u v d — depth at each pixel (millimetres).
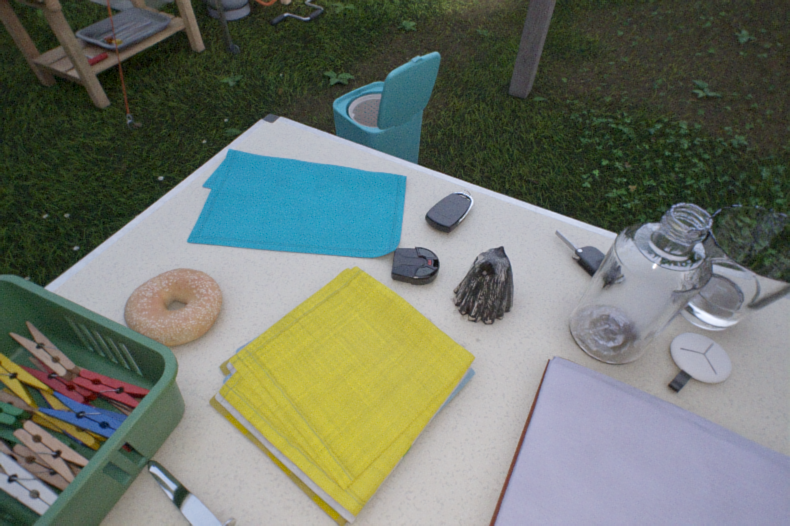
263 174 593
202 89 1993
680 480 355
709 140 1830
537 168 1707
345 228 537
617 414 384
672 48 2289
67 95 1934
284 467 369
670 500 347
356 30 2371
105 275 489
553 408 388
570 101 1951
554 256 518
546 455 364
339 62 2127
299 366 409
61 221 1489
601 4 2610
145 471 369
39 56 1892
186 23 2097
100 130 1793
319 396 392
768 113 1895
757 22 2477
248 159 606
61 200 1548
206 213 548
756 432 399
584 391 396
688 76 2132
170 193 569
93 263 499
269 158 605
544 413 386
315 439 369
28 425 354
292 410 384
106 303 467
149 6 2466
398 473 371
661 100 1992
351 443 367
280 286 484
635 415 384
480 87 2053
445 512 354
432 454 380
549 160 1738
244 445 382
